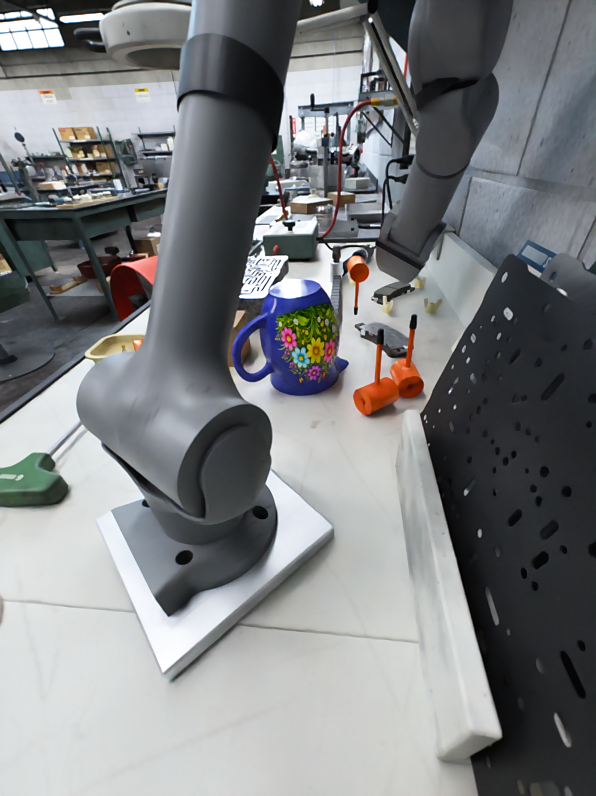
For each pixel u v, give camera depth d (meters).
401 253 0.520
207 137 0.146
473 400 0.228
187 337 0.168
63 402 0.438
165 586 0.202
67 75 7.949
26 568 0.259
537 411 0.166
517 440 0.175
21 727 0.187
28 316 3.292
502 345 0.208
